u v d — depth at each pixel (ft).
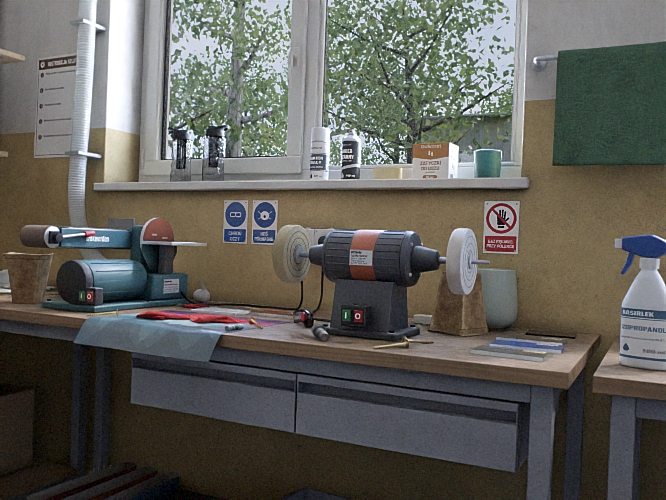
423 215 6.609
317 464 7.114
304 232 5.663
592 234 5.903
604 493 5.836
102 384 8.117
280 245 5.389
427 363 4.251
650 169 5.697
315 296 7.143
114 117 8.652
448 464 6.471
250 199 7.525
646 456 5.689
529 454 4.057
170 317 5.694
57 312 5.953
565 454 5.708
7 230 9.353
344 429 4.617
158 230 7.096
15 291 6.548
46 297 7.331
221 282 7.694
